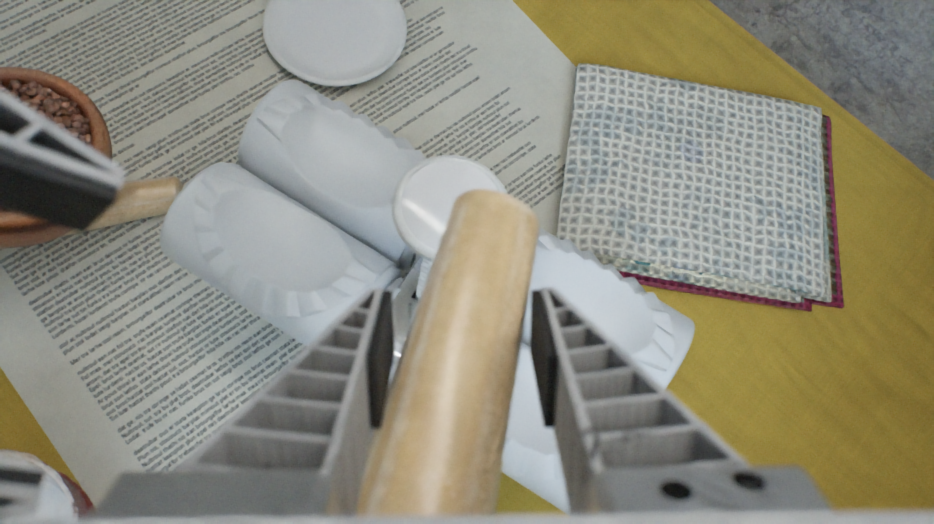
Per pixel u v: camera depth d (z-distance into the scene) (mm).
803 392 480
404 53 530
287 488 91
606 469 95
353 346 144
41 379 422
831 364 490
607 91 515
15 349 426
